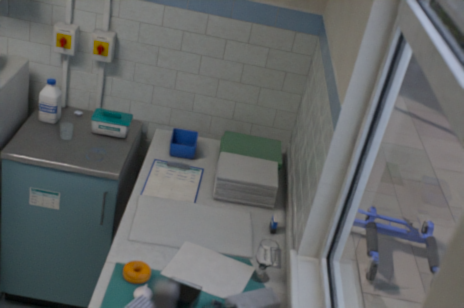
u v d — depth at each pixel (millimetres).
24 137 2824
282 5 2843
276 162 2807
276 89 3045
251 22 2893
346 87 1980
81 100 3133
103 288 2098
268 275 2313
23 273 3017
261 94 3062
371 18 1844
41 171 2731
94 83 3084
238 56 2975
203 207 2602
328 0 2786
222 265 2310
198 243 2391
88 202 2796
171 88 3074
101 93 3081
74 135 2920
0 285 3139
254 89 3051
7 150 2708
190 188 2710
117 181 2734
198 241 2403
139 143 3222
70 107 3149
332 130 2073
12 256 2970
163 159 2883
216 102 3096
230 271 2289
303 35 2907
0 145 2792
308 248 2259
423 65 1496
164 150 2955
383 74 1878
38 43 3002
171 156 2919
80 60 3030
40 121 2974
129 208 2510
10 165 2726
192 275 2234
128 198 3217
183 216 2525
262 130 3157
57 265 2981
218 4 2860
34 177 2748
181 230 2443
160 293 755
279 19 2878
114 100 3123
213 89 3064
